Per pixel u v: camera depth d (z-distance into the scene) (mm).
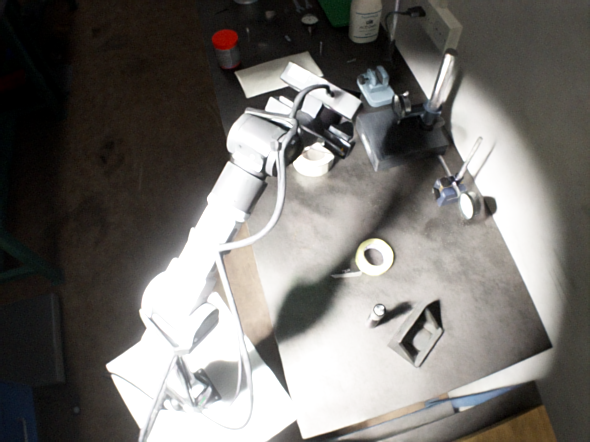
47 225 1982
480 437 706
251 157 498
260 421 841
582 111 609
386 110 1079
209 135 2193
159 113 2282
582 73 582
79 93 2399
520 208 867
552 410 861
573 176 674
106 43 2607
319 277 930
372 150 1029
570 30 576
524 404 823
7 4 1711
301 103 670
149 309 559
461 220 982
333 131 622
